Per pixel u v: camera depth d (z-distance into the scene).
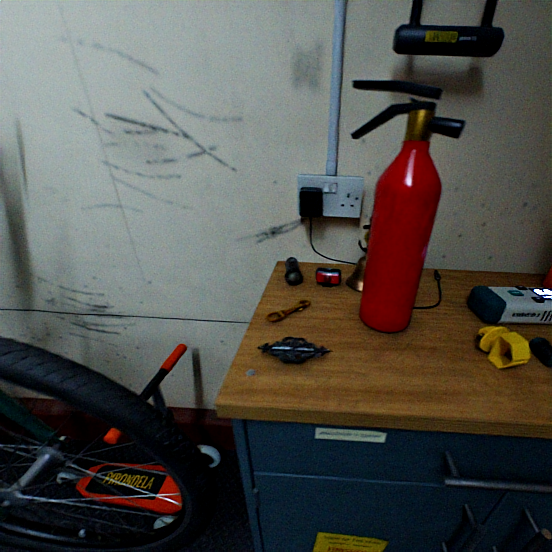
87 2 0.485
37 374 0.318
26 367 0.315
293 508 0.437
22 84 0.548
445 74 0.510
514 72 0.505
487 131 0.551
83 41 0.511
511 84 0.513
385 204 0.326
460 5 0.465
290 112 0.551
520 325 0.439
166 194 0.641
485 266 0.691
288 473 0.394
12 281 0.779
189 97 0.546
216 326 0.821
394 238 0.334
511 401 0.305
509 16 0.469
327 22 0.483
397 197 0.313
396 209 0.319
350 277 0.544
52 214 0.677
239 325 0.815
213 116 0.560
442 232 0.654
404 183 0.306
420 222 0.322
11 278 0.774
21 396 1.027
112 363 0.920
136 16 0.491
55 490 0.924
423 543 0.477
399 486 0.391
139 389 0.977
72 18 0.496
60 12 0.493
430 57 0.500
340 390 0.311
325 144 0.575
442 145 0.567
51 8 0.491
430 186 0.305
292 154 0.588
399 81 0.294
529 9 0.464
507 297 0.431
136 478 0.910
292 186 0.619
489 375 0.339
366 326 0.422
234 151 0.590
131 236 0.696
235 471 0.997
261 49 0.505
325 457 0.365
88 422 1.022
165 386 0.963
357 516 0.441
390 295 0.370
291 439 0.349
